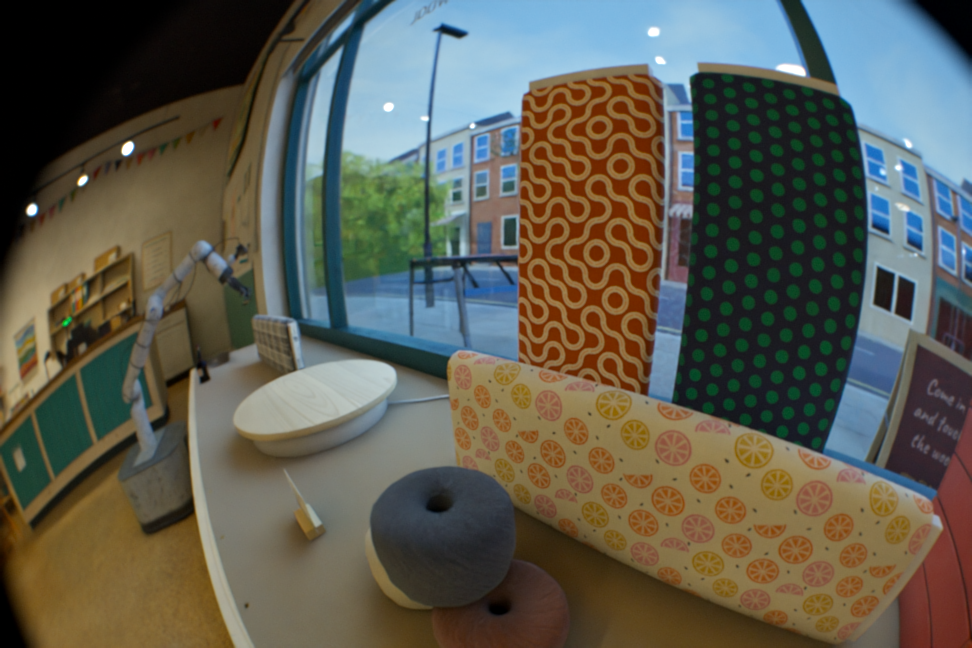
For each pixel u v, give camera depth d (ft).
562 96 0.978
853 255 0.677
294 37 1.865
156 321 2.249
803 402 0.967
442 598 0.760
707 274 1.021
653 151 0.948
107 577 1.290
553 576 1.214
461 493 0.877
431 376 3.033
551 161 1.149
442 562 0.716
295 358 2.774
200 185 6.496
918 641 0.471
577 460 1.163
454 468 0.973
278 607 0.928
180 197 5.856
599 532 1.221
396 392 2.698
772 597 0.856
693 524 0.965
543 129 1.094
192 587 2.135
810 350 0.895
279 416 1.802
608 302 1.287
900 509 0.538
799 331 0.899
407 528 0.752
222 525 1.217
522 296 1.493
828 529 0.689
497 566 0.819
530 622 0.796
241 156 4.825
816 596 0.750
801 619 0.800
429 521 0.778
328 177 3.130
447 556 0.716
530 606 0.841
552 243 1.309
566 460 1.194
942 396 2.087
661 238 1.124
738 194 0.840
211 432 2.026
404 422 2.248
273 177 3.831
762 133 0.678
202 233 7.808
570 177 1.144
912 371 2.442
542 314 1.470
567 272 1.328
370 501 1.535
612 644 0.954
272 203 4.086
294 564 1.129
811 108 0.502
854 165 0.521
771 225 0.821
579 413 1.089
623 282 1.221
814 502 0.702
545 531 1.423
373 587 1.106
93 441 2.801
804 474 0.718
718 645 0.901
